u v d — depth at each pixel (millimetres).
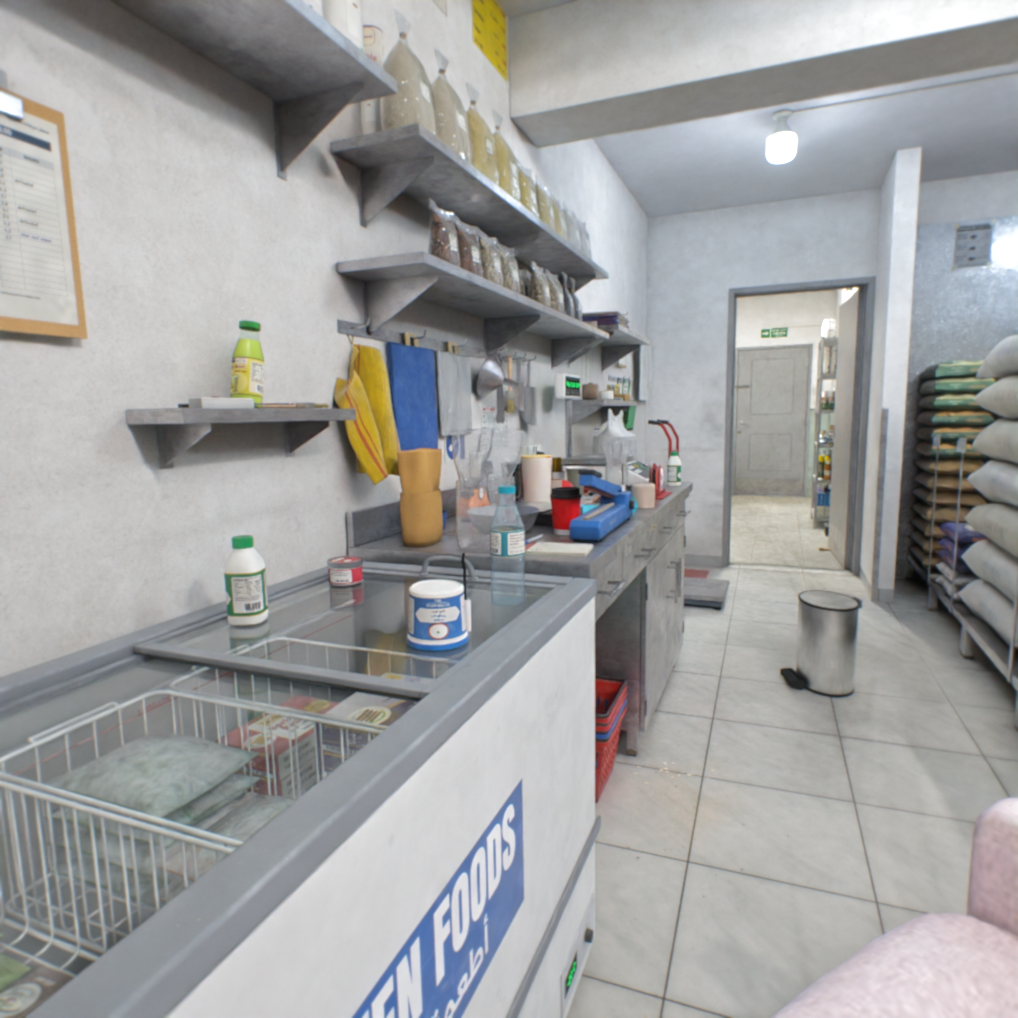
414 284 1645
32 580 965
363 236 1685
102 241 1045
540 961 1089
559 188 3096
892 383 3980
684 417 5139
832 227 4593
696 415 5103
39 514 971
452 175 1710
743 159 3907
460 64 2140
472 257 1801
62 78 979
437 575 1448
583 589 1292
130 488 1105
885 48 2084
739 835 1891
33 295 931
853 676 2807
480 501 2077
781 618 3864
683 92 2345
